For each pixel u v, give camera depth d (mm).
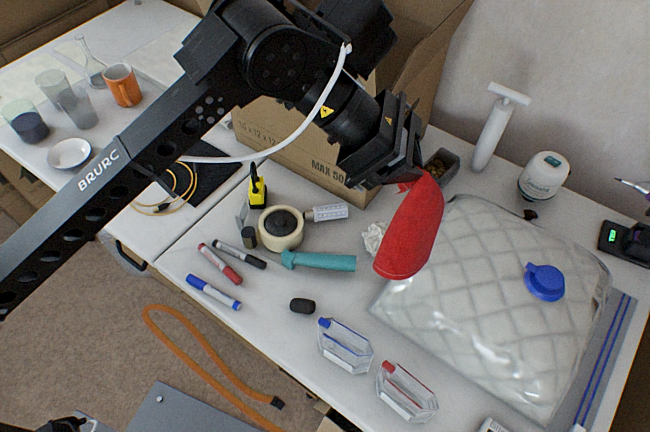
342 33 354
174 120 338
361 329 876
